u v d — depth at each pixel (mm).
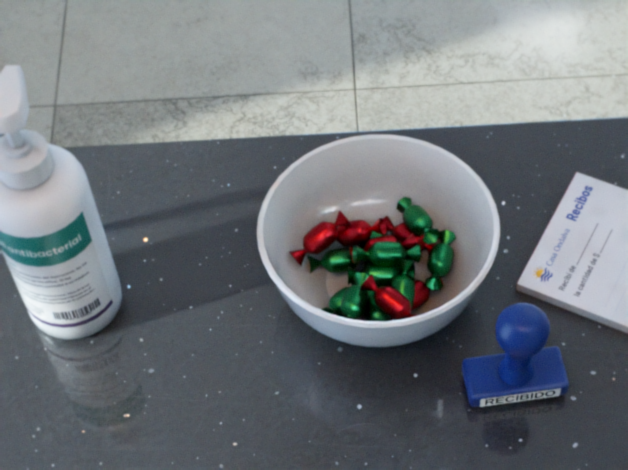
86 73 2483
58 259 721
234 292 811
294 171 783
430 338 788
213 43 2519
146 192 858
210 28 2542
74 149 881
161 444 753
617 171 856
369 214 821
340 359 781
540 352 761
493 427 753
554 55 2474
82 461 748
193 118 2411
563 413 756
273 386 772
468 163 864
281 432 755
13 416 766
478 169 861
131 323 800
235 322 798
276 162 869
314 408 763
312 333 792
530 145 871
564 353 779
